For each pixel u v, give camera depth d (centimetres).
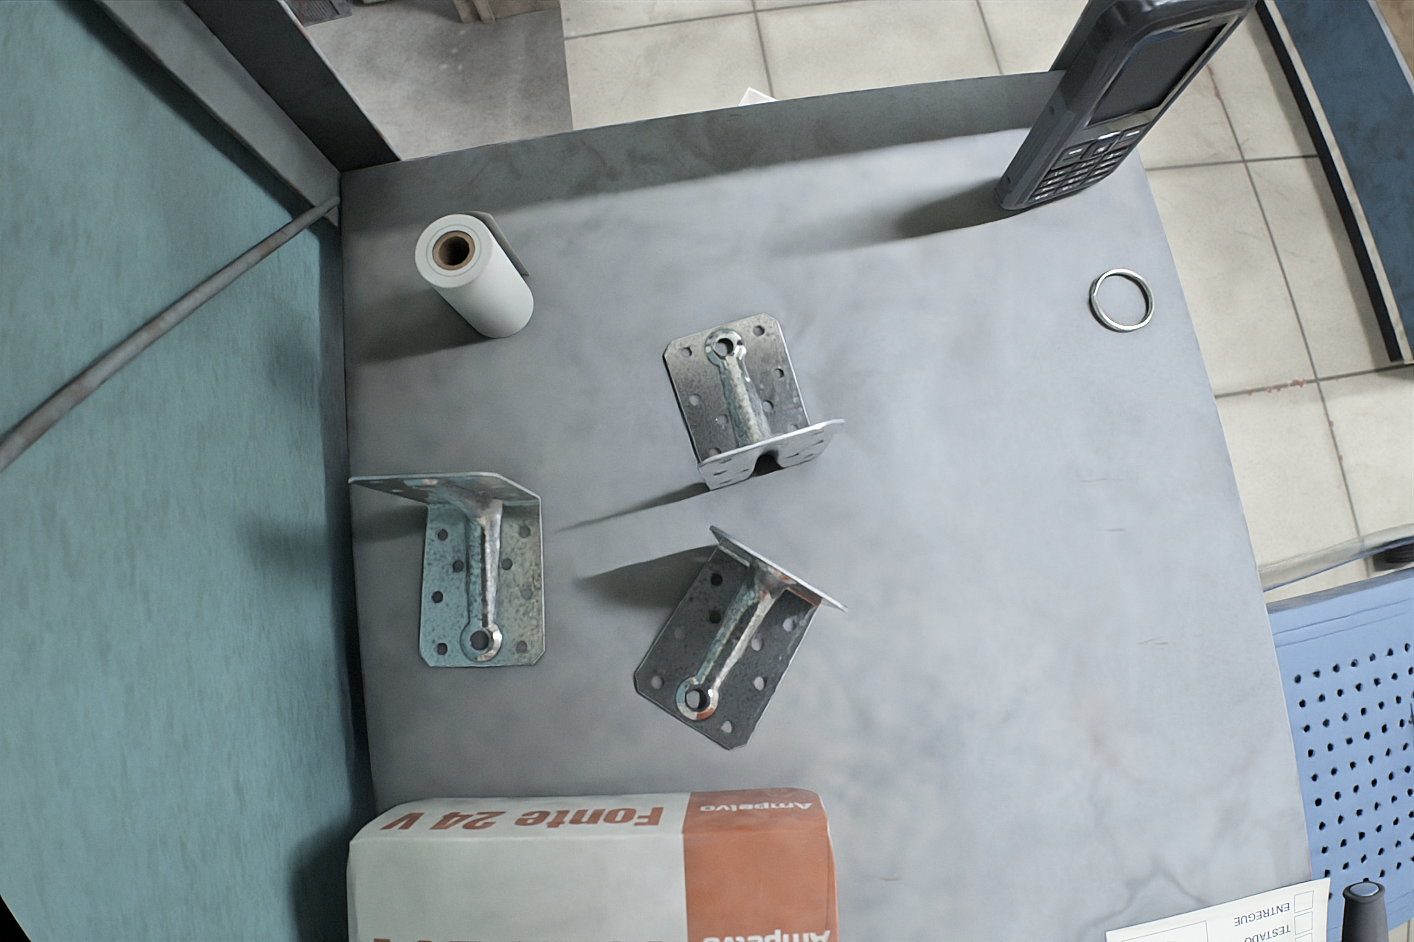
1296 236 130.2
